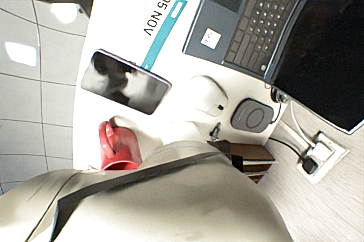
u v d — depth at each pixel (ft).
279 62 1.162
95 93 0.933
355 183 1.125
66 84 2.997
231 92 1.309
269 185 1.824
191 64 1.085
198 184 0.168
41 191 0.166
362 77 0.811
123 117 1.128
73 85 3.070
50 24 2.360
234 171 0.215
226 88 1.273
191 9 0.883
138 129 1.216
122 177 0.187
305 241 1.339
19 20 2.249
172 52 1.003
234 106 1.395
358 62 0.819
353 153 1.146
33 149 3.406
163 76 1.070
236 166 0.320
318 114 0.976
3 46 2.347
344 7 0.855
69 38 2.571
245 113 1.432
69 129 3.525
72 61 2.815
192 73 1.122
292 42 1.057
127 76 0.951
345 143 1.189
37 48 2.465
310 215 1.333
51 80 2.826
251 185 0.175
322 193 1.280
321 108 0.958
